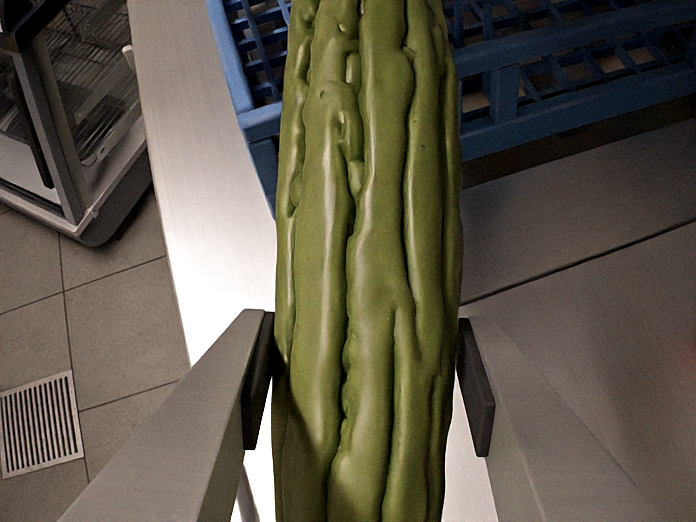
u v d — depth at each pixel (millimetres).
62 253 1590
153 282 1520
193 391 104
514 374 114
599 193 473
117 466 84
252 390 110
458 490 381
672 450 375
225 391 105
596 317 423
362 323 119
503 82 434
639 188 471
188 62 584
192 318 458
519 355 121
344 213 125
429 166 129
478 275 451
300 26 144
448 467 388
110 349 1448
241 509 374
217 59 581
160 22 618
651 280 431
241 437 109
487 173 686
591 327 420
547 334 421
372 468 114
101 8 1281
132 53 764
